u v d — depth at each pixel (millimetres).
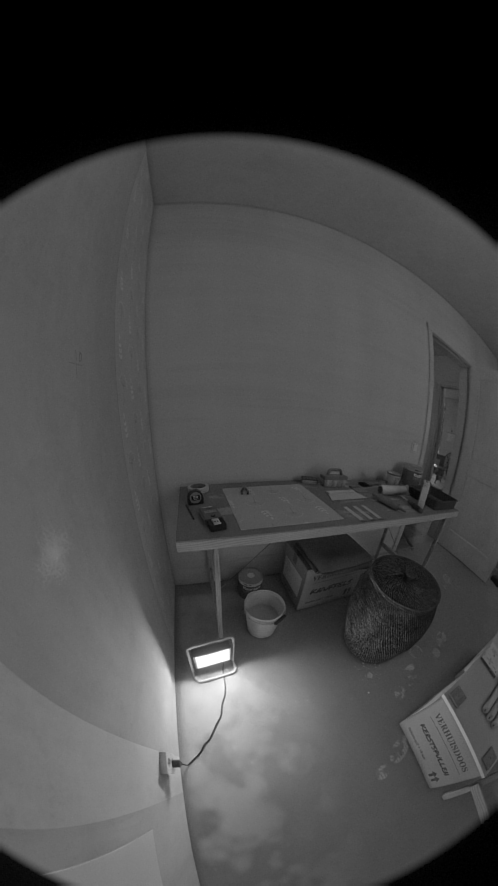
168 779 398
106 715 271
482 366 876
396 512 927
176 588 1583
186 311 774
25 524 197
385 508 966
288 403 1095
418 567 901
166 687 763
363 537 1680
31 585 195
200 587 1593
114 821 102
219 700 880
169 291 695
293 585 1398
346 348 937
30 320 128
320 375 1023
